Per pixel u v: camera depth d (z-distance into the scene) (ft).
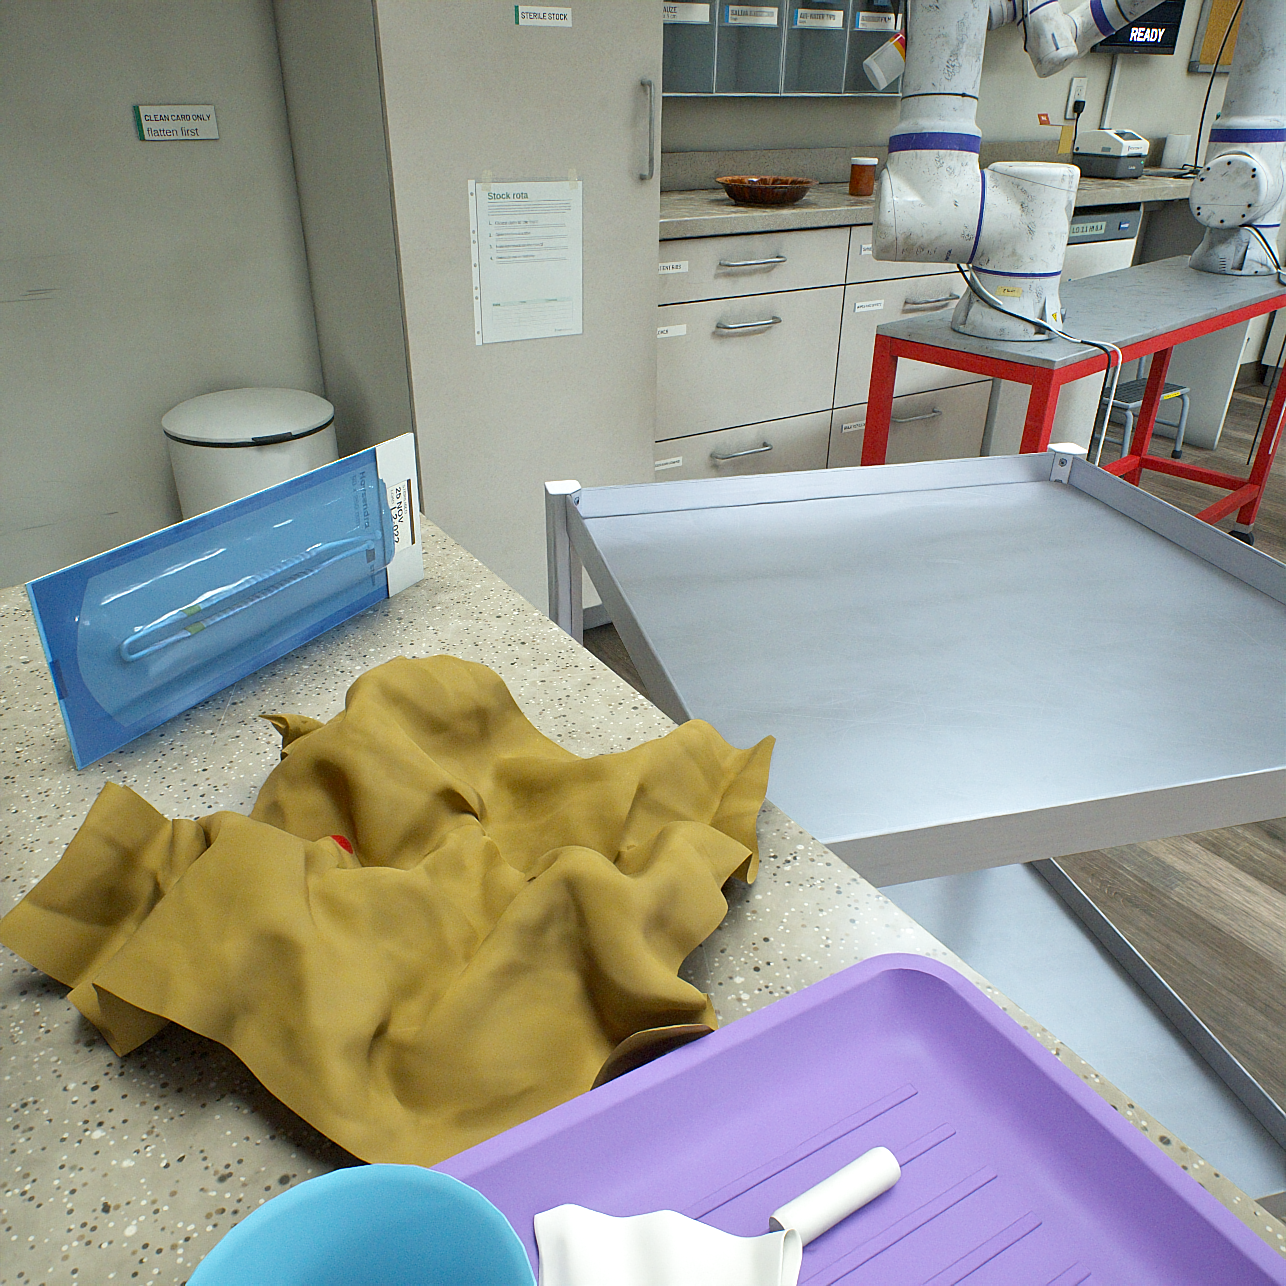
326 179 6.791
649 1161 0.951
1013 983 3.748
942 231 6.059
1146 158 11.895
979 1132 0.989
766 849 1.361
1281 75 7.450
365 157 6.122
